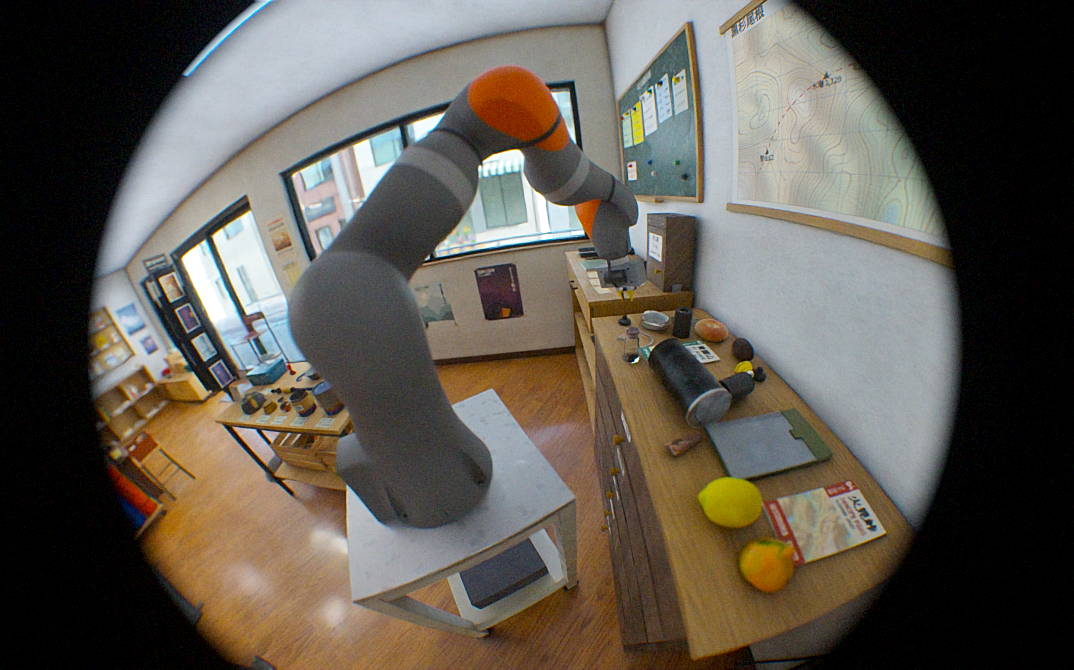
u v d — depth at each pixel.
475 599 0.631
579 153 0.467
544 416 1.741
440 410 0.384
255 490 1.315
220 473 1.426
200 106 0.697
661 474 0.411
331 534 1.093
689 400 0.454
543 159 0.424
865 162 0.221
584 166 0.483
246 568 0.838
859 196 0.255
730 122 0.529
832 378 0.380
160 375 2.548
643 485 0.471
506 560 0.738
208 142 1.040
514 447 0.543
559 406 1.801
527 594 0.700
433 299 2.153
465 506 0.419
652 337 0.798
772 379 0.536
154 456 1.544
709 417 0.463
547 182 0.485
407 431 0.335
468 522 0.406
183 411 2.350
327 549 1.015
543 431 1.629
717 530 0.302
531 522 0.396
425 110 1.447
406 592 0.330
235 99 0.831
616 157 1.543
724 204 0.679
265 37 0.555
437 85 1.323
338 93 1.293
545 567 0.710
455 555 0.356
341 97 1.312
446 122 0.361
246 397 0.959
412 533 0.391
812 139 0.309
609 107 1.370
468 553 0.358
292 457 1.216
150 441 1.055
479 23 0.996
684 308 0.754
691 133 0.714
